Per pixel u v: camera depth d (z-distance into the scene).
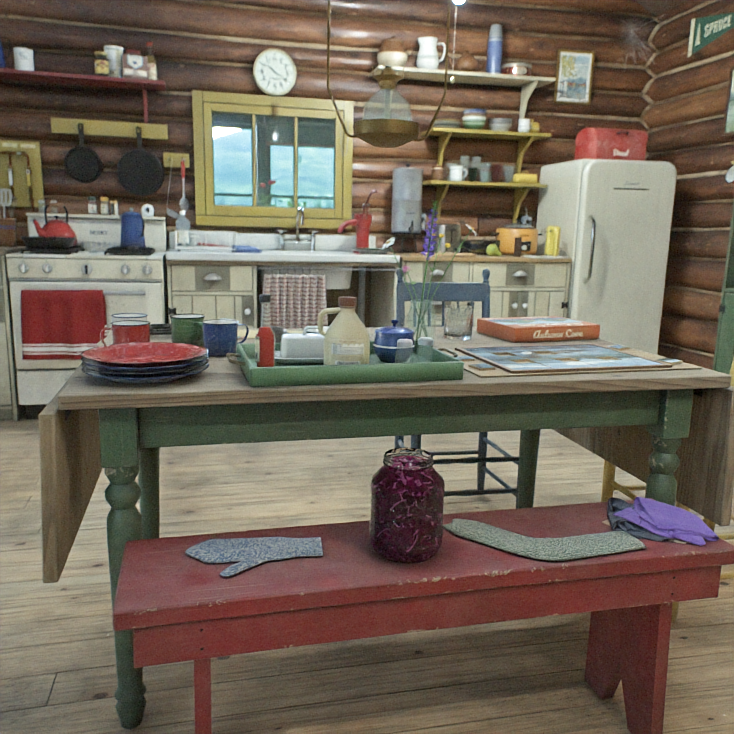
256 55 4.359
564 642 1.908
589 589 1.396
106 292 3.739
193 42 4.267
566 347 1.948
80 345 3.742
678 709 1.659
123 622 1.167
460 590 1.312
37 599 2.069
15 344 3.743
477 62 4.495
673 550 1.435
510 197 4.896
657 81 4.889
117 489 1.441
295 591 1.237
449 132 4.518
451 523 1.520
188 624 1.207
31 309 3.656
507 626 1.976
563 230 4.553
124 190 4.340
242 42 4.356
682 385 1.640
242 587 1.247
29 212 4.243
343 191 4.604
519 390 1.549
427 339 1.580
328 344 1.522
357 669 1.769
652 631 1.490
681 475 1.872
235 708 1.621
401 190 4.465
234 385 1.446
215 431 1.478
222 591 1.232
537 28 4.739
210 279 3.921
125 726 1.550
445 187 4.592
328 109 4.485
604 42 4.865
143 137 4.277
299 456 3.380
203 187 4.405
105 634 1.900
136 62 4.062
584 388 1.584
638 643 1.538
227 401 1.407
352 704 1.642
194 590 1.234
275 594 1.227
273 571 1.306
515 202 4.881
